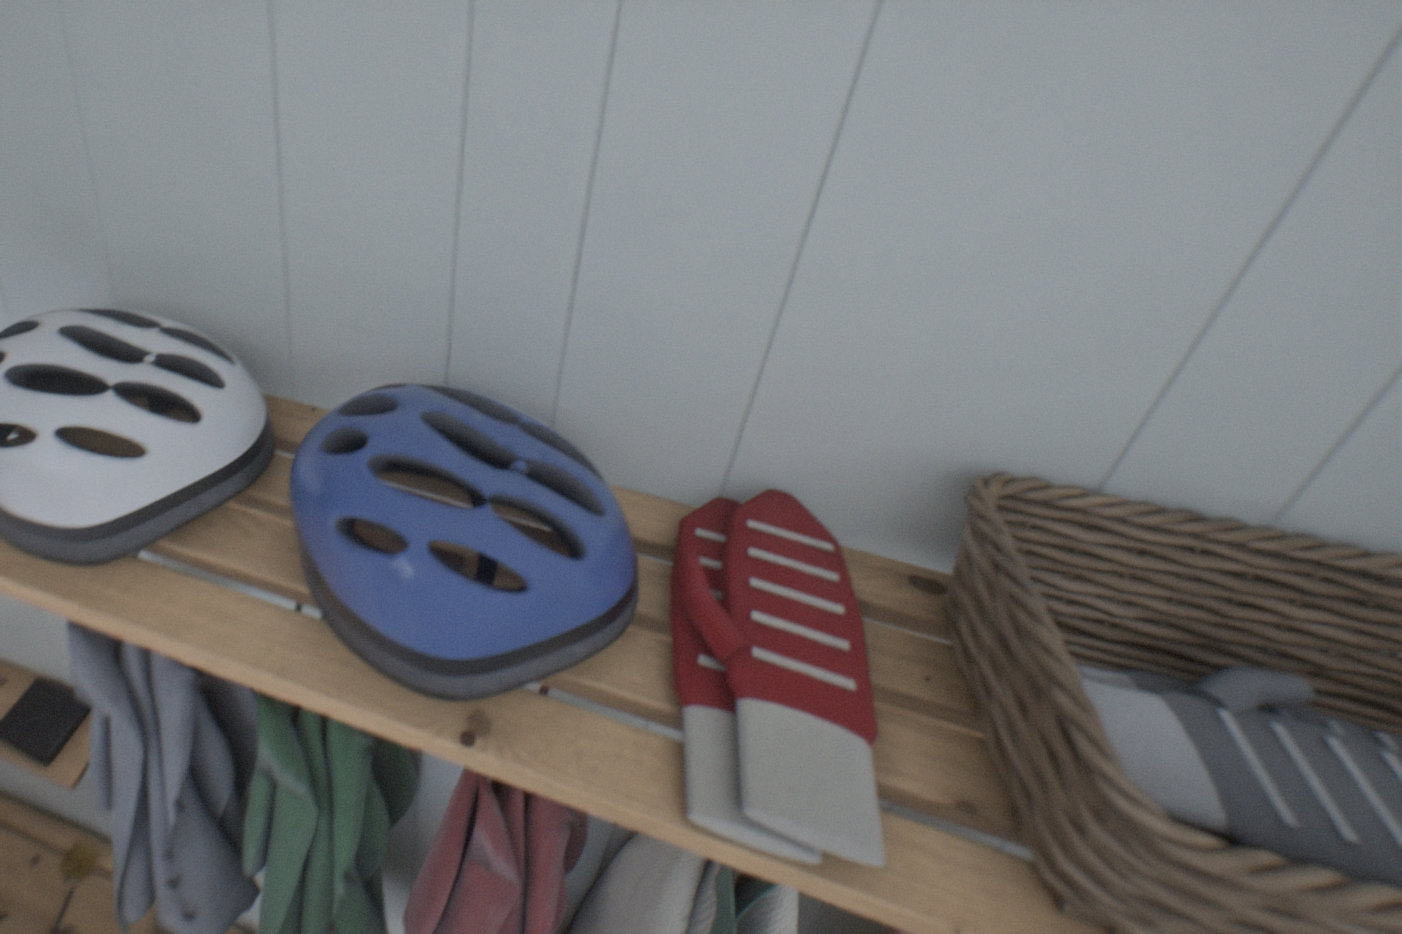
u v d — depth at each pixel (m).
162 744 0.869
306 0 0.558
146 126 0.657
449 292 0.638
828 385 0.569
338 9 0.554
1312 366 0.463
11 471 0.538
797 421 0.591
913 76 0.459
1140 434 0.514
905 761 0.463
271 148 0.627
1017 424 0.537
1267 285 0.451
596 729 0.471
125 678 0.840
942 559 0.607
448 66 0.547
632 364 0.614
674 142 0.522
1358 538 0.501
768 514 0.571
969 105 0.457
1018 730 0.430
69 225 0.741
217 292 0.721
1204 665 0.519
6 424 0.562
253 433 0.593
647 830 0.436
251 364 0.751
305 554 0.527
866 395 0.563
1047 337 0.504
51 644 1.171
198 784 1.016
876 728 0.447
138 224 0.712
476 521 0.467
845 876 0.410
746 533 0.557
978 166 0.470
